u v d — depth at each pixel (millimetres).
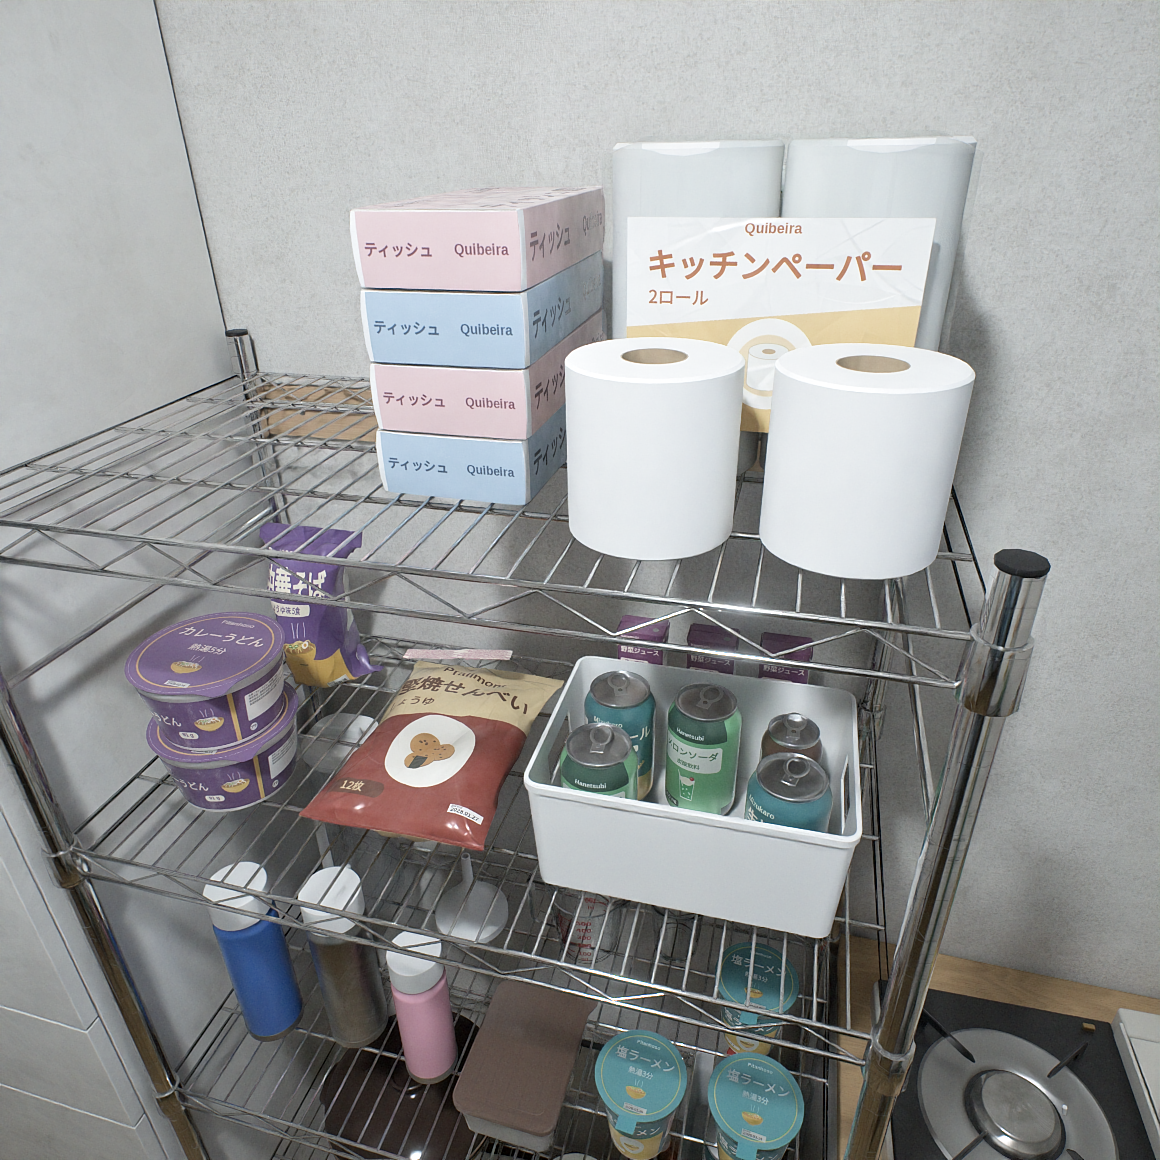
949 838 475
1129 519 778
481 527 978
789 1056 1280
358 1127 1114
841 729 760
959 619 871
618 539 498
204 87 823
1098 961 1032
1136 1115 845
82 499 774
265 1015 962
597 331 700
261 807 1108
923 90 668
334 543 925
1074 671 863
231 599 1000
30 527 574
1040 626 850
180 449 889
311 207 851
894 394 422
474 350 535
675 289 542
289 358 941
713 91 707
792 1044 615
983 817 978
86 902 788
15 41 662
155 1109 970
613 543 501
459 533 990
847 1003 610
